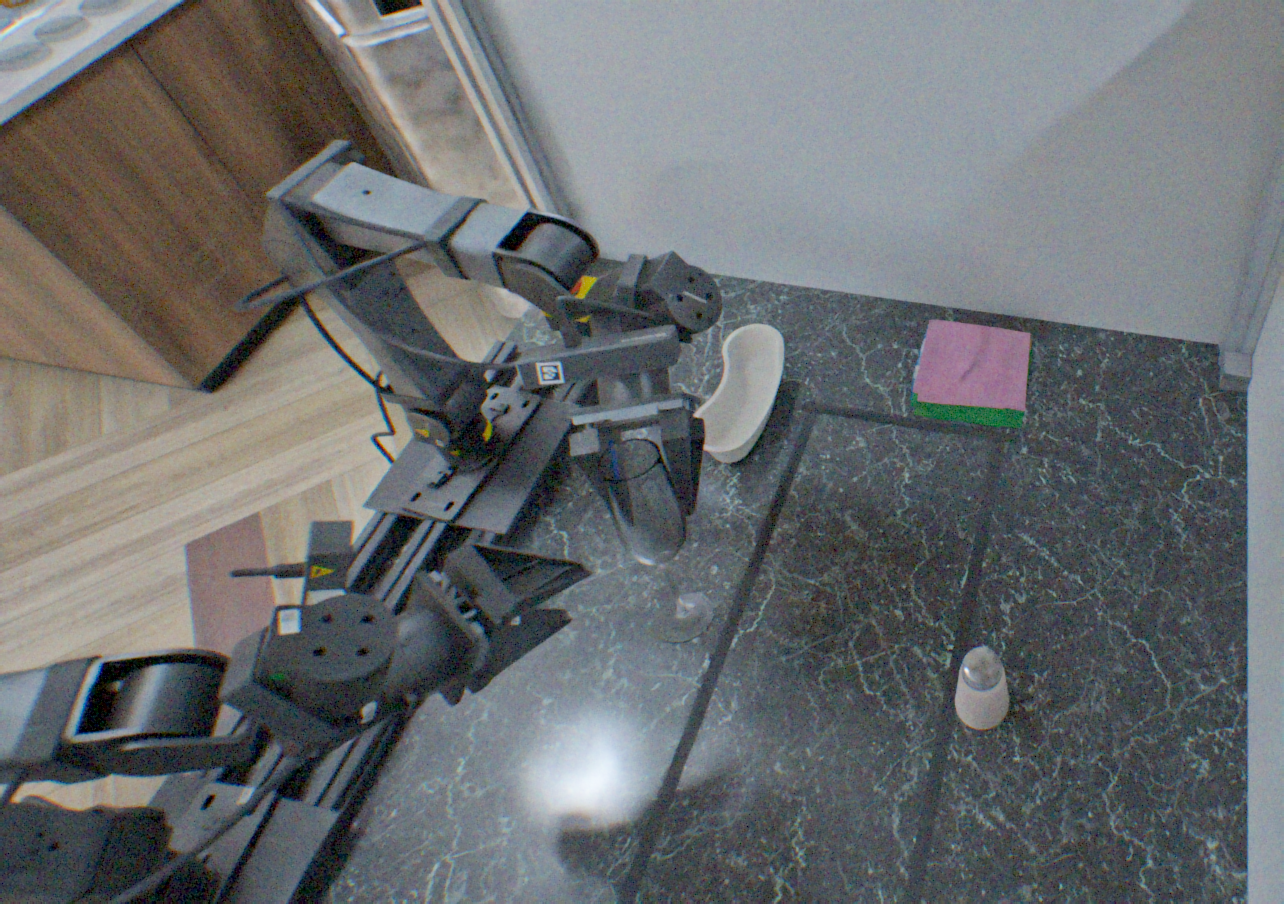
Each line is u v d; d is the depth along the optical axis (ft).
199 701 1.952
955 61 3.439
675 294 2.586
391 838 2.960
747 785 3.052
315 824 2.882
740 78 3.699
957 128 3.667
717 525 3.697
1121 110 3.453
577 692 3.262
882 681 3.274
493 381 4.104
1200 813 2.978
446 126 6.792
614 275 2.746
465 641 2.227
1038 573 3.541
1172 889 2.838
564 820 2.989
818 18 3.420
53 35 6.371
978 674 2.929
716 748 3.131
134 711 1.882
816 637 3.384
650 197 4.320
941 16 3.312
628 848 2.933
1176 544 3.615
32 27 6.445
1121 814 2.979
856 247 4.292
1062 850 2.913
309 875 2.881
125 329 6.931
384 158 9.046
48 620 6.517
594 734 3.166
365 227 2.535
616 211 4.441
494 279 2.642
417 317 3.173
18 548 6.897
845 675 3.290
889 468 3.865
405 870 2.899
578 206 4.470
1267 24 3.090
